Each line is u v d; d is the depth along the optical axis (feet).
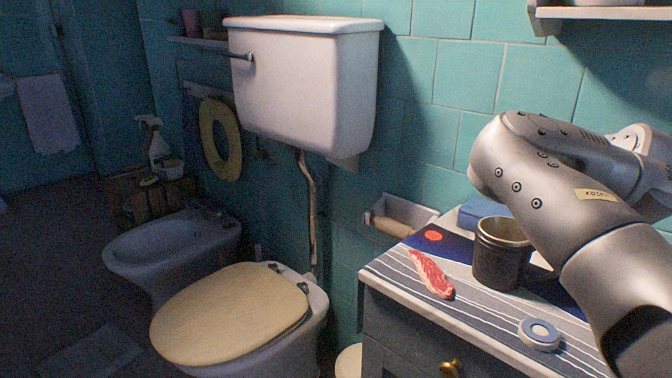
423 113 3.354
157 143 6.575
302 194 4.844
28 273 6.993
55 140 10.014
